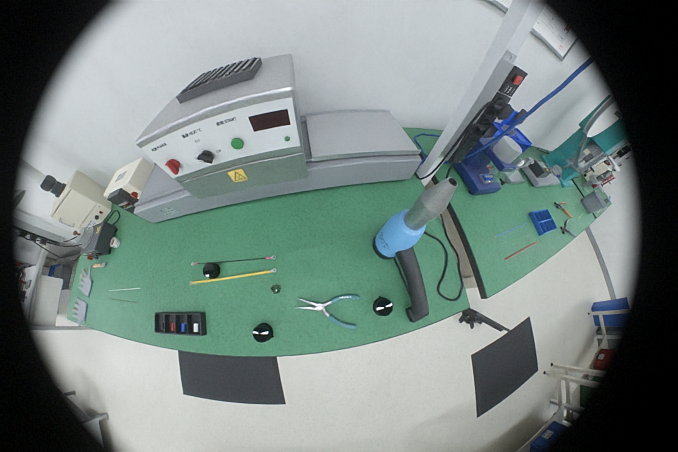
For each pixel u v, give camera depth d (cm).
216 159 24.7
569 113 36.0
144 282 34.0
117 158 40.3
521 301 87.6
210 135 20.1
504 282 32.4
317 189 46.0
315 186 43.0
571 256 96.8
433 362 78.9
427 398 67.9
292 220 42.0
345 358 84.6
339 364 83.0
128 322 28.1
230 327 30.7
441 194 15.8
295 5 20.8
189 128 17.8
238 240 39.9
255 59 24.0
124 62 16.5
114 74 17.2
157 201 34.6
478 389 63.6
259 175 31.4
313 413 68.3
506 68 12.9
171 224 42.5
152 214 37.0
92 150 30.5
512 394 54.7
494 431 43.5
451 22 22.2
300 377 79.3
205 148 21.9
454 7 18.0
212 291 34.1
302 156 29.0
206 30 20.6
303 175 34.1
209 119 17.8
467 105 24.4
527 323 77.6
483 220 41.1
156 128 16.0
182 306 32.0
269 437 58.6
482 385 64.3
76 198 28.8
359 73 40.6
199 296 33.4
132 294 32.0
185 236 40.5
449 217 48.1
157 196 34.4
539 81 29.0
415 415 63.3
